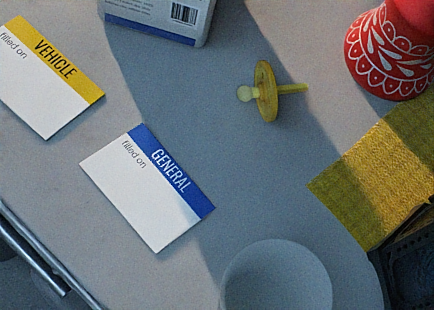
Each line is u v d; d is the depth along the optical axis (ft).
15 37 1.531
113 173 1.514
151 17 1.566
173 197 1.546
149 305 1.460
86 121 1.536
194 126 1.627
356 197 1.718
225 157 1.630
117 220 1.492
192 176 1.586
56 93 1.524
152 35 1.662
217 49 1.715
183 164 1.587
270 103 1.601
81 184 1.488
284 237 1.620
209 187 1.592
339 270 1.645
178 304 1.482
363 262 1.674
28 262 1.753
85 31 1.603
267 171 1.659
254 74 1.676
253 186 1.633
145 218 1.508
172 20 1.567
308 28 1.835
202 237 1.548
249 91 1.601
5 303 4.045
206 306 1.503
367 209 1.720
